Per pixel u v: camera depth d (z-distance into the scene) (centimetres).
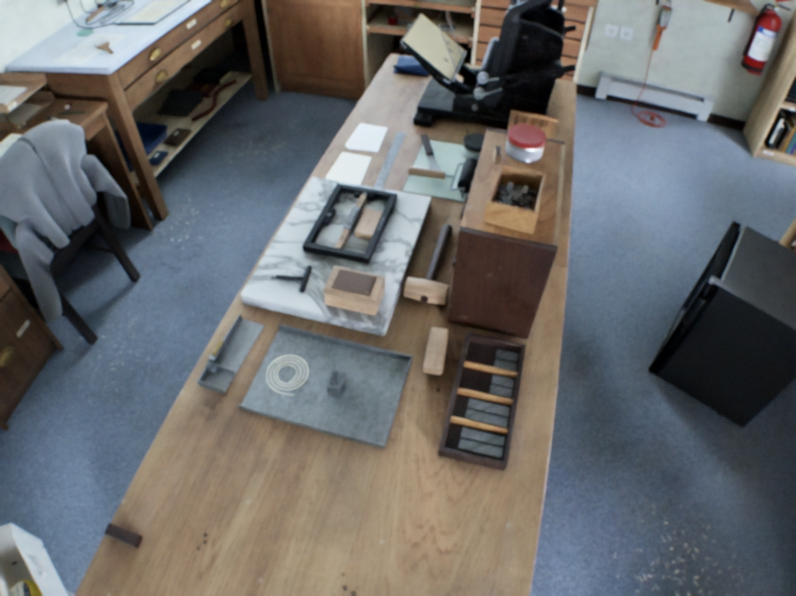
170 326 215.7
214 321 217.8
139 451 178.6
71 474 171.0
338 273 106.7
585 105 337.6
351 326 106.6
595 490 171.0
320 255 116.8
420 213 126.1
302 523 81.6
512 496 84.8
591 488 171.5
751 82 301.1
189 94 296.7
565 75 281.2
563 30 144.5
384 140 151.7
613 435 184.4
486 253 91.0
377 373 100.4
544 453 89.8
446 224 124.6
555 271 118.2
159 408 190.3
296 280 111.9
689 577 149.5
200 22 246.3
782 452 176.5
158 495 83.7
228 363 101.4
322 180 134.4
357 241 119.7
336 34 300.3
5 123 185.3
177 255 243.1
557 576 152.6
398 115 160.9
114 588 72.8
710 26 284.9
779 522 158.8
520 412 95.1
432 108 156.5
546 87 141.2
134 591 72.8
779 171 297.8
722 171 293.9
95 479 170.5
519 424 93.5
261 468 87.7
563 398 194.9
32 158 153.7
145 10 231.8
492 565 77.4
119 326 215.3
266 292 109.7
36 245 161.4
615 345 210.7
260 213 262.4
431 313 110.1
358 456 89.5
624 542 158.7
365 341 105.4
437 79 152.1
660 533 159.9
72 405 189.5
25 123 190.4
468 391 95.7
